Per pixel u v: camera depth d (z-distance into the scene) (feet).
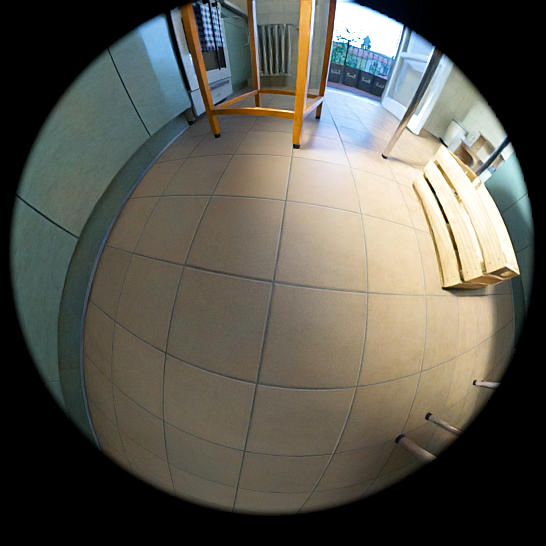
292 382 0.690
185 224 1.104
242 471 0.345
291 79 3.164
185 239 1.052
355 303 0.856
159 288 0.910
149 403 0.554
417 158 1.630
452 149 2.290
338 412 0.577
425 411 0.405
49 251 0.352
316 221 1.083
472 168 1.610
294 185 1.224
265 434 0.531
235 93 2.979
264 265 0.966
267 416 0.595
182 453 0.374
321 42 1.599
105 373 0.577
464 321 0.662
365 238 1.026
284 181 1.245
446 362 0.559
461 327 0.648
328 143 1.533
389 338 0.745
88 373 0.513
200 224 1.097
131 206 1.247
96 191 0.757
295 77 3.066
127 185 1.253
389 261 0.951
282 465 0.387
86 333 0.693
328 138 1.591
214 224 1.092
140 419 0.460
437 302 0.791
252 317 0.847
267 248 1.009
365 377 0.661
